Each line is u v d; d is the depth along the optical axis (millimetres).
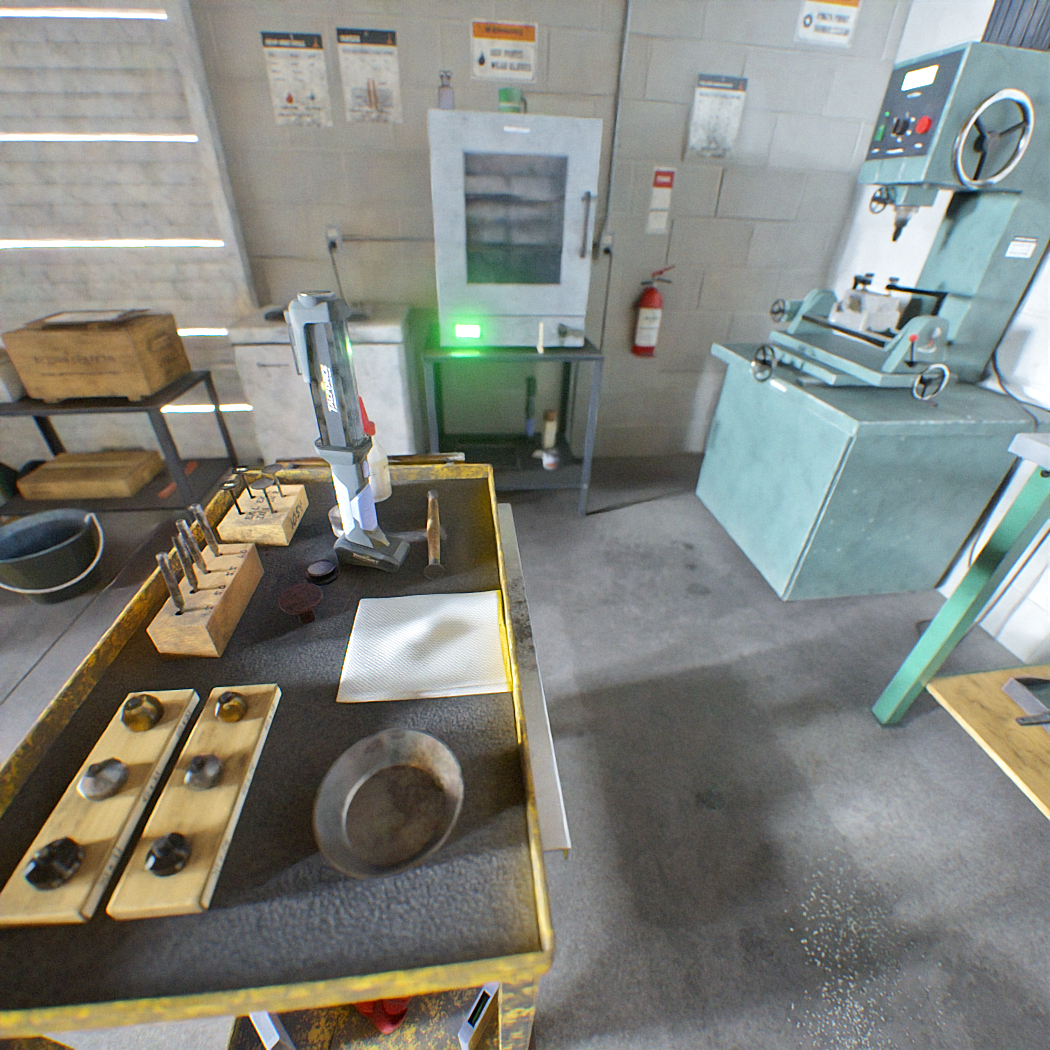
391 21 1693
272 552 680
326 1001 291
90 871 332
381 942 321
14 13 1532
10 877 340
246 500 724
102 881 334
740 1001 860
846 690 1458
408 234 2069
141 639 538
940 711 1399
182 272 1991
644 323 2286
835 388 1540
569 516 2246
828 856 1069
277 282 2106
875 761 1264
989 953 918
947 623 1154
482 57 1776
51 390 1659
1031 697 1185
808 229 2245
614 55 1820
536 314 1797
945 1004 854
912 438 1422
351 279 2137
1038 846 1086
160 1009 270
